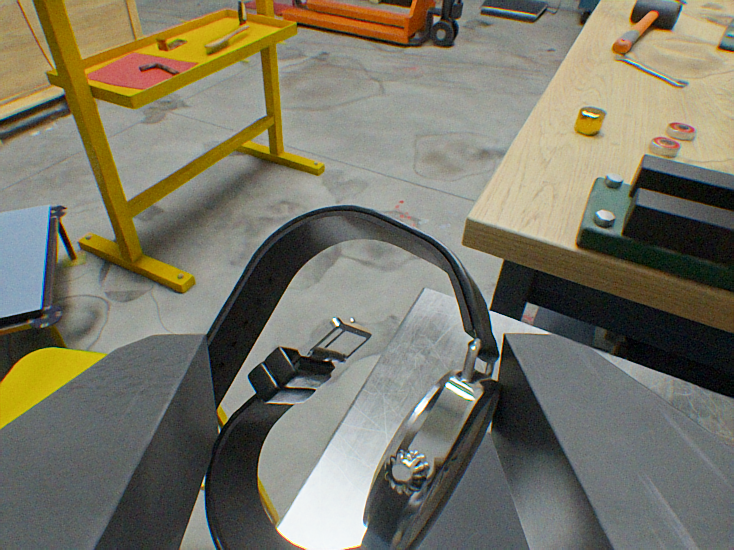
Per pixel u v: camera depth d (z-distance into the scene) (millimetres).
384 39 3847
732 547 57
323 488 344
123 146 2507
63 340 1570
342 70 3415
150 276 1782
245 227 2047
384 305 1744
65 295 1717
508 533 323
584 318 712
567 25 4476
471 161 2538
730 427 394
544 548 78
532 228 584
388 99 3081
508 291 683
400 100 3077
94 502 62
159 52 1750
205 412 98
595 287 573
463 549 314
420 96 3136
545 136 766
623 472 67
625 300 616
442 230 2088
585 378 86
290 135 2670
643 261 535
